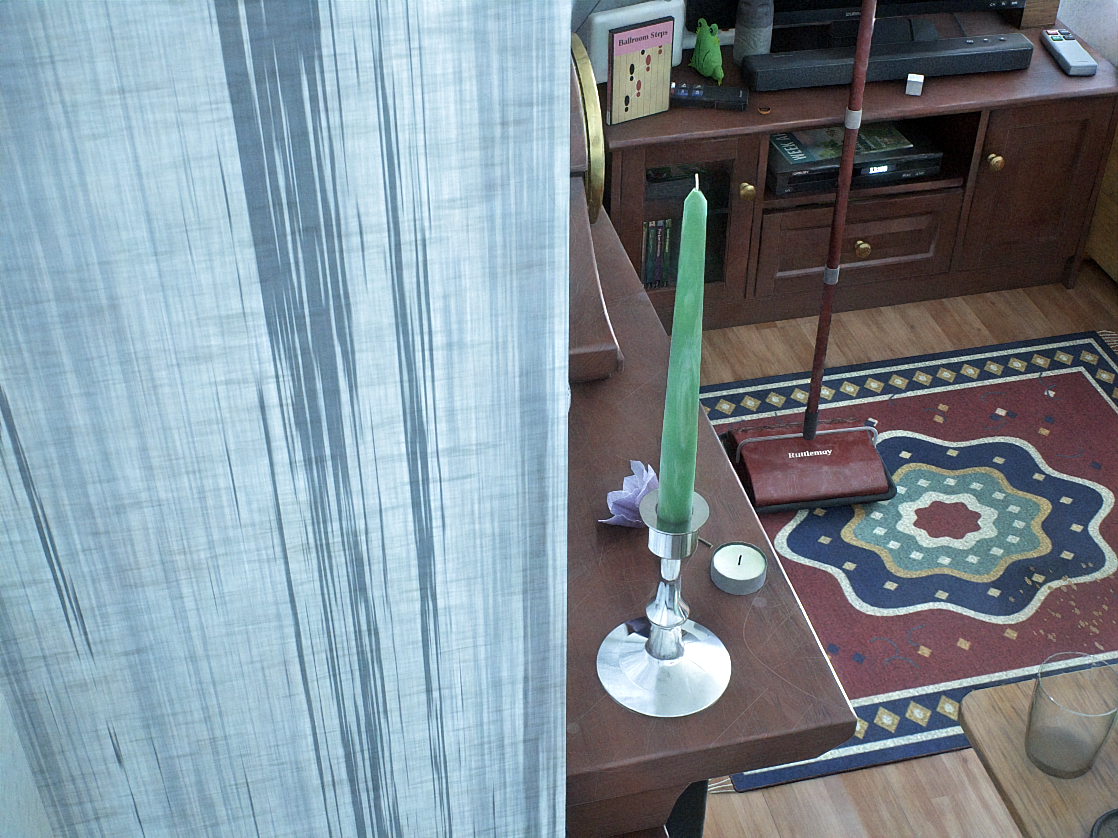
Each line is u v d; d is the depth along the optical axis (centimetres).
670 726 92.4
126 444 63.2
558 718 81.3
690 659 94.9
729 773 93.4
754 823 214.4
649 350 123.9
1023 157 299.8
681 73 296.2
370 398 64.7
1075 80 294.4
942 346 308.0
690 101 283.0
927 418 288.0
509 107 57.5
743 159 284.3
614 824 105.6
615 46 268.2
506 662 77.5
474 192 59.5
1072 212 311.6
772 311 313.0
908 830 213.5
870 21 216.7
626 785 91.6
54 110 53.4
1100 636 242.8
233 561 68.7
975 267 314.8
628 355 123.4
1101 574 254.2
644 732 92.0
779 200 294.4
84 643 69.7
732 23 297.2
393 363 63.8
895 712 230.0
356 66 55.0
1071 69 294.6
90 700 72.2
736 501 109.0
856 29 305.7
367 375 63.9
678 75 295.5
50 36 51.7
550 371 66.1
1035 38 310.0
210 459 64.7
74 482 63.8
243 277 59.5
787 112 283.0
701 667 94.9
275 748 77.5
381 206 58.9
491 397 66.2
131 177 55.7
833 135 303.0
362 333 62.5
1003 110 291.3
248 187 57.0
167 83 53.7
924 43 294.2
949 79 294.5
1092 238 326.3
